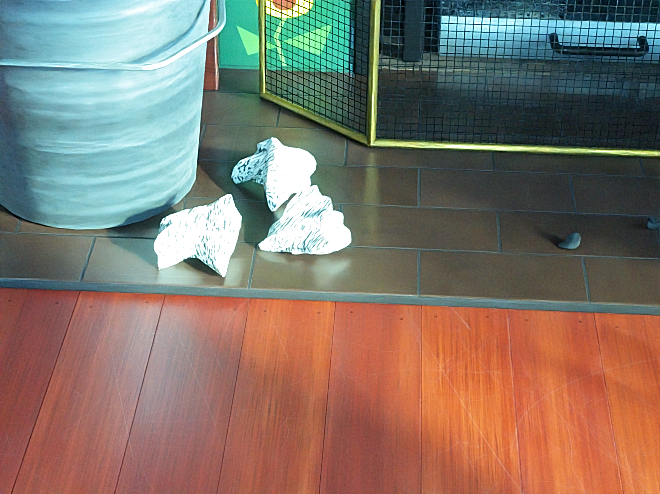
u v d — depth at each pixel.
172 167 1.404
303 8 1.647
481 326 1.304
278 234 1.372
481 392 1.227
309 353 1.267
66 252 1.369
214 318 1.307
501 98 1.506
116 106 1.320
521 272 1.354
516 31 1.704
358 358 1.262
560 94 1.650
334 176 1.492
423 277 1.345
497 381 1.239
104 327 1.293
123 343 1.275
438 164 1.516
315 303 1.329
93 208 1.382
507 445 1.172
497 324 1.307
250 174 1.457
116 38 1.278
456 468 1.148
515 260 1.370
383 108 1.519
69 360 1.254
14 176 1.380
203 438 1.173
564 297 1.322
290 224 1.375
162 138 1.371
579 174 1.504
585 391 1.230
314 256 1.370
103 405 1.205
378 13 1.459
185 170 1.430
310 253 1.360
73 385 1.226
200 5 1.338
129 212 1.398
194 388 1.225
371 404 1.211
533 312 1.323
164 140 1.375
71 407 1.202
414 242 1.393
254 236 1.397
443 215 1.434
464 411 1.206
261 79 1.615
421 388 1.230
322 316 1.312
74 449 1.159
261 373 1.243
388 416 1.199
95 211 1.384
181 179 1.427
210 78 1.633
